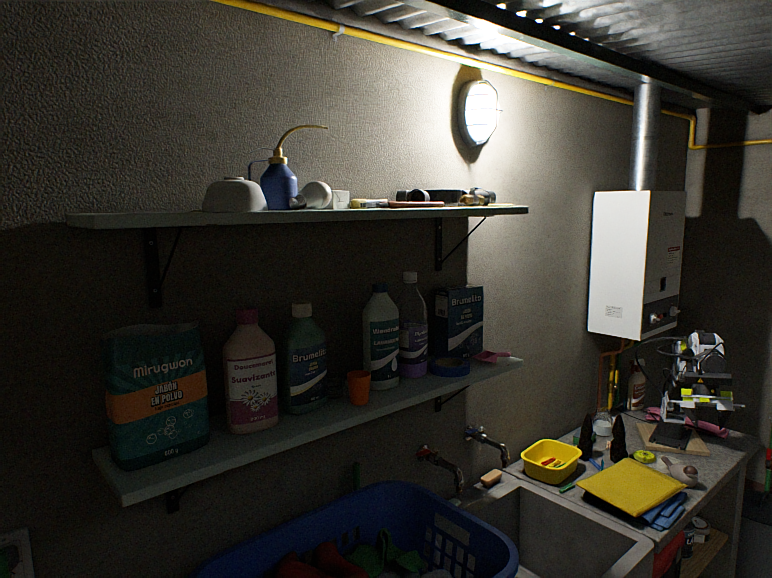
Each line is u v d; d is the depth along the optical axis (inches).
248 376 40.86
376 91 53.15
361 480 57.95
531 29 49.29
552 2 44.74
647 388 106.76
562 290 80.94
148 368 35.85
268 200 42.95
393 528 52.46
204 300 43.91
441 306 59.37
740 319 102.52
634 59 62.93
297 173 48.30
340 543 49.28
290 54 46.47
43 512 37.89
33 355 36.38
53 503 38.25
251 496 49.04
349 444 56.20
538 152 72.65
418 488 51.68
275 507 50.93
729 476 74.70
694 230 106.96
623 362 98.02
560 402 84.47
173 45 40.02
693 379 63.23
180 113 40.93
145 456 36.24
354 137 52.02
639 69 64.04
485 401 71.24
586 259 84.66
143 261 40.39
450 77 59.80
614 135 85.98
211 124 42.61
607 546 62.01
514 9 47.38
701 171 104.76
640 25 50.61
